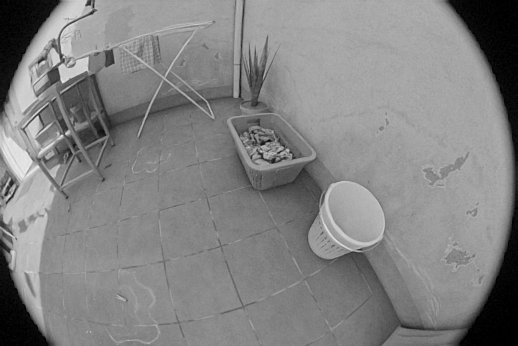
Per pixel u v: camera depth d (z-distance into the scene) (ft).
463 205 0.612
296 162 2.522
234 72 5.425
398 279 1.494
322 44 1.908
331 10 1.352
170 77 4.704
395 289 1.514
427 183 1.103
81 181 2.790
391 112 1.377
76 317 0.756
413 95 1.003
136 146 3.837
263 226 2.601
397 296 1.441
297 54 2.550
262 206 2.861
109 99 3.955
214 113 5.169
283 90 3.461
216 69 5.234
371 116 1.688
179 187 3.005
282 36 2.681
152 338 1.165
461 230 0.607
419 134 1.095
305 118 3.072
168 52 3.959
